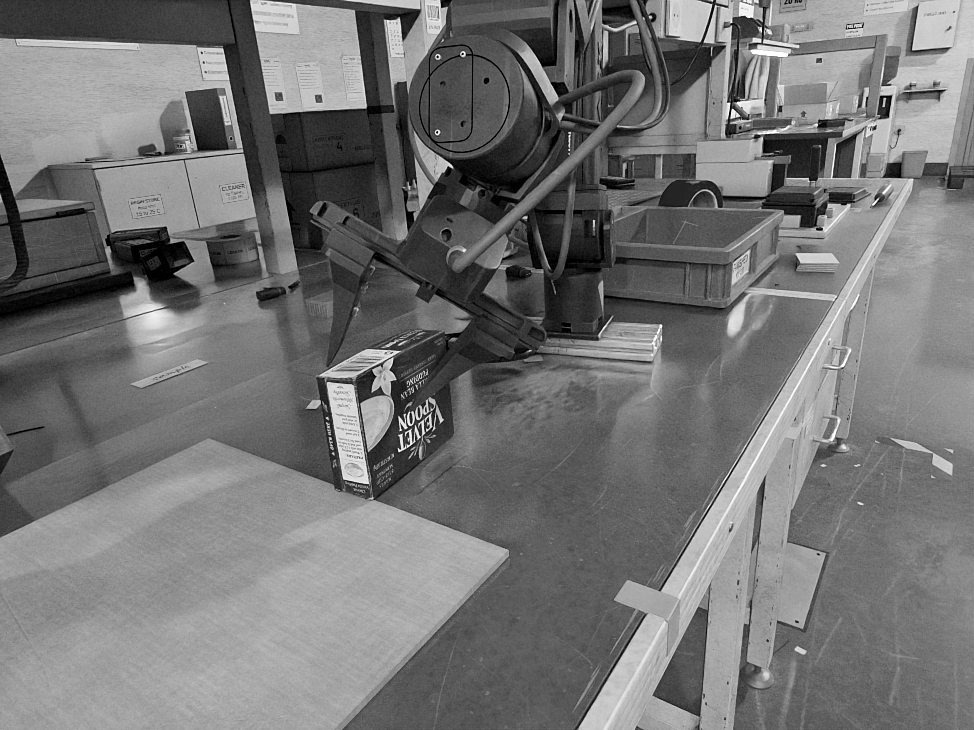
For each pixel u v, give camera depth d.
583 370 0.634
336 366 0.433
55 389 0.681
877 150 7.292
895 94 7.057
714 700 0.905
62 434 0.577
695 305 0.800
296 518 0.421
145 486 0.472
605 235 0.608
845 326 2.992
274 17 4.097
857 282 0.870
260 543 0.399
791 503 1.099
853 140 4.602
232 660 0.313
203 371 0.703
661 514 0.408
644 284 0.825
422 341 0.469
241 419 0.580
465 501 0.436
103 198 3.013
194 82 3.745
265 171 1.068
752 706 1.182
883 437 2.039
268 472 0.479
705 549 0.375
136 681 0.305
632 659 0.304
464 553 0.377
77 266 1.085
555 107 0.356
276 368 0.694
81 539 0.415
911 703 1.167
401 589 0.352
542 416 0.547
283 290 0.981
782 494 1.063
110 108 3.399
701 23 1.588
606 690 0.289
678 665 1.277
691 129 1.943
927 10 6.806
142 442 0.550
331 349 0.430
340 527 0.409
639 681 0.300
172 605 0.352
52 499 0.473
